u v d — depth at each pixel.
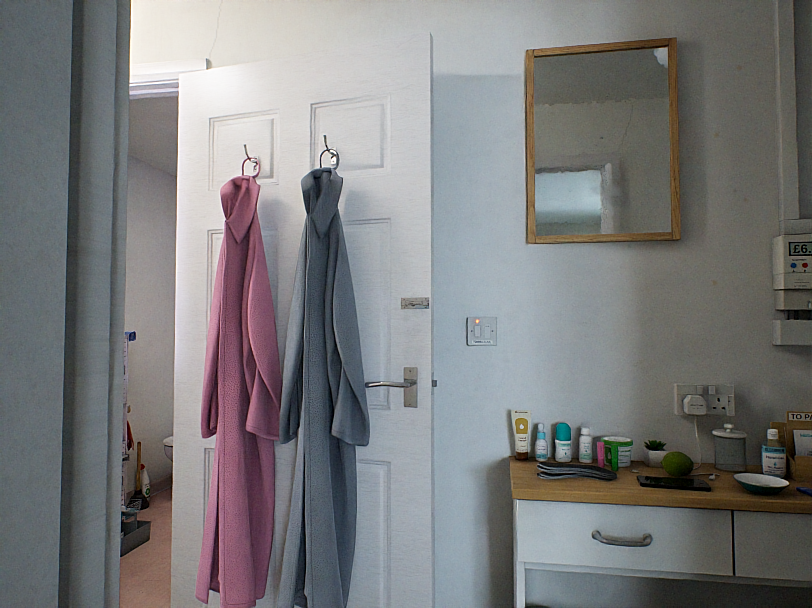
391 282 1.507
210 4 1.803
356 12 1.718
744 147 1.516
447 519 1.609
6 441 0.273
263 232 1.648
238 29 1.782
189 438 1.687
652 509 1.207
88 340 0.368
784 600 1.425
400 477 1.478
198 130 1.721
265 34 1.766
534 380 1.584
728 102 1.527
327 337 1.451
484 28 1.649
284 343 1.600
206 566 1.477
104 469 0.382
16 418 0.279
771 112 1.508
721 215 1.518
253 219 1.566
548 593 1.522
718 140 1.527
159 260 3.920
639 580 1.485
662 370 1.528
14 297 0.278
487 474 1.595
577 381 1.564
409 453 1.473
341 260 1.457
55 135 0.305
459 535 1.602
